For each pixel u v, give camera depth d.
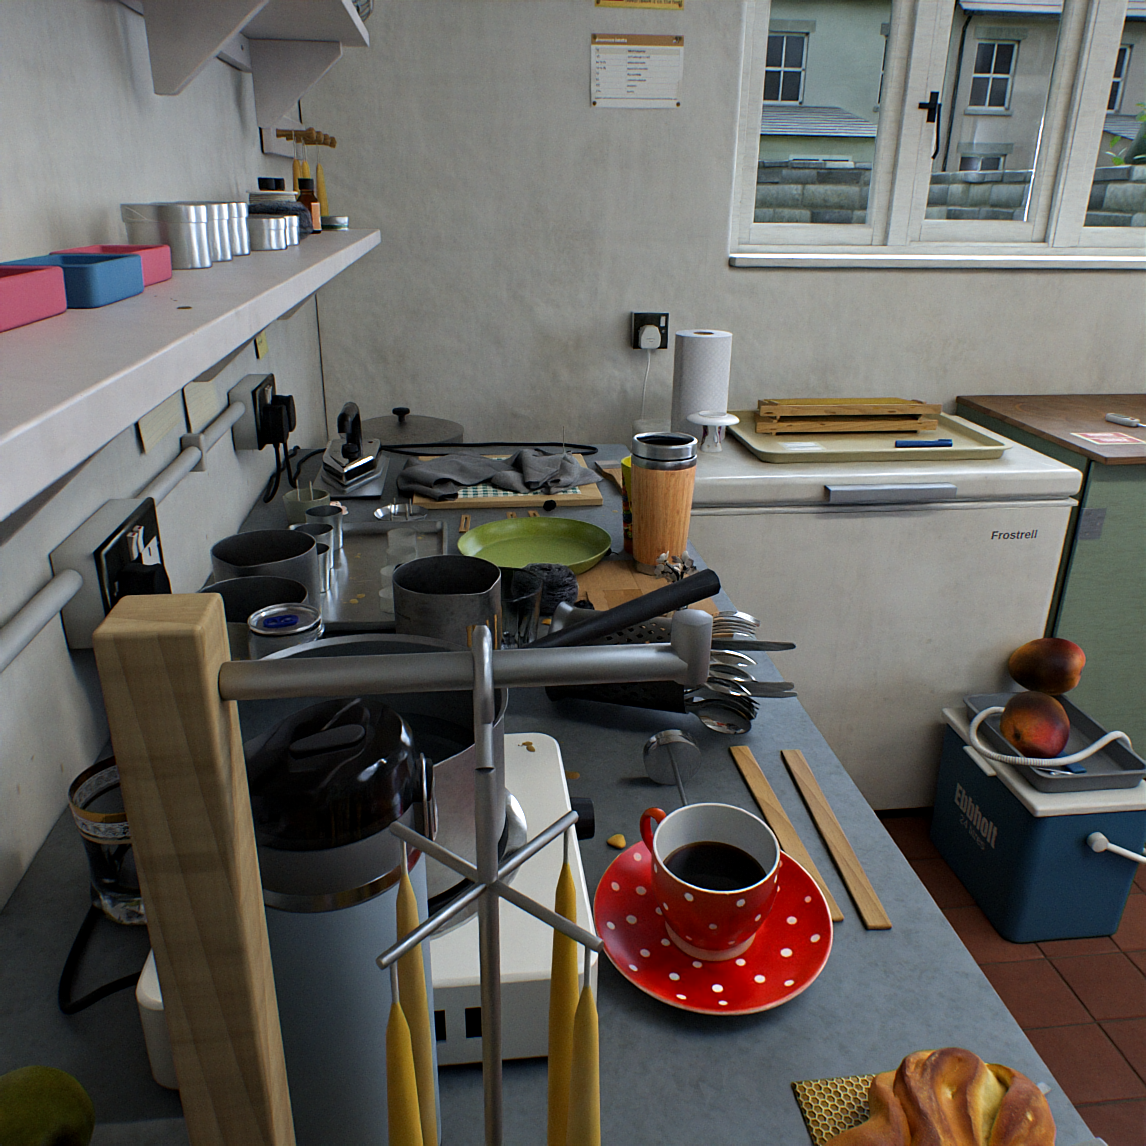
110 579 0.771
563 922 0.253
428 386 2.345
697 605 1.141
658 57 2.135
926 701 2.098
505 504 1.491
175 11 0.961
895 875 0.699
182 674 0.223
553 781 0.683
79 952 0.612
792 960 0.600
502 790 0.592
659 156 2.214
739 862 0.629
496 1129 0.303
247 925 0.256
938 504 1.926
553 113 2.153
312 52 1.480
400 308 2.269
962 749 1.992
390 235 2.207
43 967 0.605
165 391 0.410
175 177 1.135
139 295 0.605
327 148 2.124
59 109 0.801
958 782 2.015
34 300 0.475
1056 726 1.816
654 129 2.191
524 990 0.517
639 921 0.632
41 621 0.685
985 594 2.015
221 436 1.228
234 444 1.389
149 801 0.235
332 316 2.257
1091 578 2.079
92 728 0.831
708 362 2.041
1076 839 1.775
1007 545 1.978
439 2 2.047
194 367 0.457
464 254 2.242
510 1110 0.516
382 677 0.238
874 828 0.750
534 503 1.496
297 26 1.346
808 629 1.994
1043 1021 1.692
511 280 2.276
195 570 1.165
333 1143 0.419
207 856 0.243
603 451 1.827
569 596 1.106
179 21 0.965
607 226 2.257
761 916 0.584
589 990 0.255
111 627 0.220
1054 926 1.857
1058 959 1.830
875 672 2.054
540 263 2.270
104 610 0.774
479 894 0.265
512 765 0.701
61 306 0.508
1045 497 1.961
